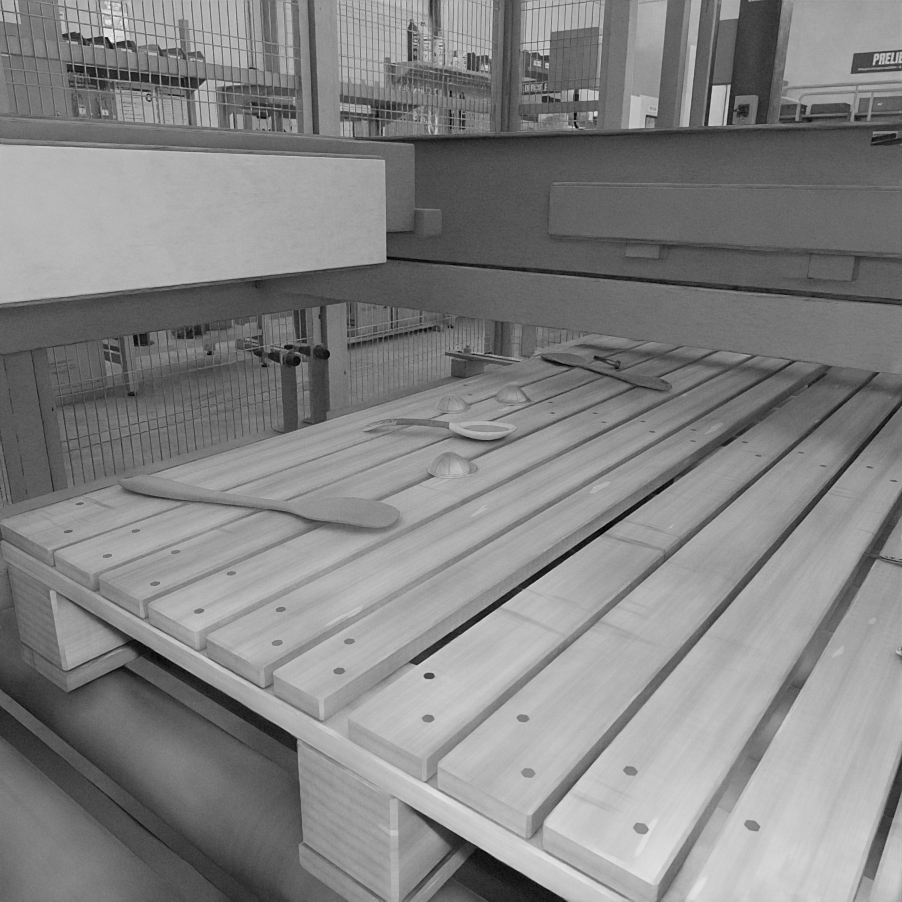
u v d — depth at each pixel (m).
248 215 0.870
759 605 0.540
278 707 0.463
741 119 4.492
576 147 1.337
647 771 0.386
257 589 0.553
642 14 14.329
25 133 0.719
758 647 0.491
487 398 1.057
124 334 1.253
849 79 12.634
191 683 0.749
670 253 1.284
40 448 1.493
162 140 0.825
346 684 0.454
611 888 0.342
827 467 0.805
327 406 2.090
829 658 0.480
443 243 1.555
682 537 0.645
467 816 0.384
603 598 0.547
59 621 0.636
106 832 0.532
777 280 1.194
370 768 0.422
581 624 0.517
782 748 0.403
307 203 0.932
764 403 1.040
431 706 0.432
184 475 0.764
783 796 0.372
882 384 1.144
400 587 0.561
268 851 0.520
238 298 1.412
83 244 0.731
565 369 1.216
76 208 0.720
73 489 1.055
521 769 0.387
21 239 0.688
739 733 0.414
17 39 1.340
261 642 0.490
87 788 0.673
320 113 1.860
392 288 1.238
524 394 1.036
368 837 0.440
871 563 0.909
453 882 0.491
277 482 0.749
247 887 0.535
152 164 0.769
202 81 3.853
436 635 0.519
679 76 2.387
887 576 0.582
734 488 0.747
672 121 2.419
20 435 1.458
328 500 0.690
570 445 0.868
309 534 0.640
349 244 1.000
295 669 0.464
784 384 1.138
